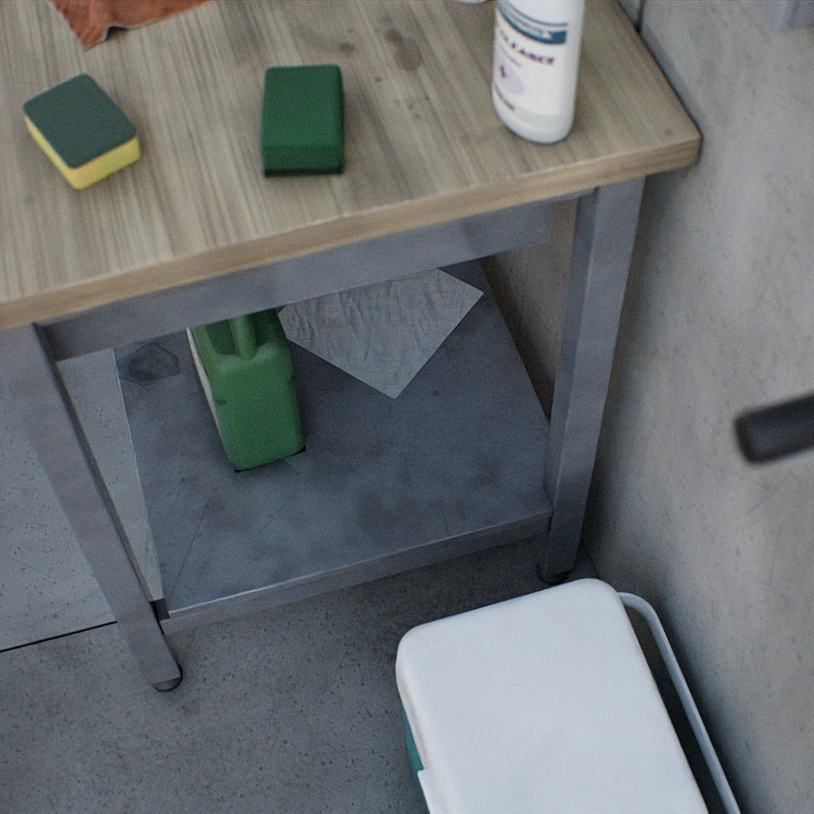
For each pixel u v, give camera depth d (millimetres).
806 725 1184
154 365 1768
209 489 1659
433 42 1157
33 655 1759
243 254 1043
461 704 1360
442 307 1812
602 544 1741
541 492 1649
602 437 1619
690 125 1095
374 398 1732
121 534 1404
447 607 1793
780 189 978
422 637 1403
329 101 1065
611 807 1294
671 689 1588
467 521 1628
